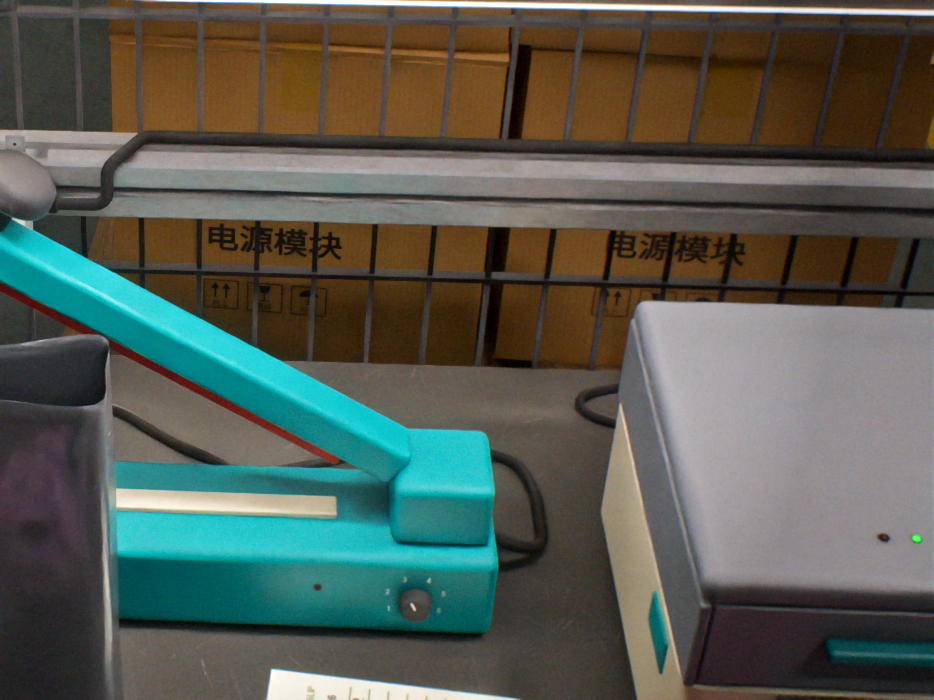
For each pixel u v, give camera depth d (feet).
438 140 3.749
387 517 3.495
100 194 3.731
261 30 3.902
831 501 3.006
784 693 2.991
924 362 3.296
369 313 4.308
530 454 3.941
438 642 3.508
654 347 3.349
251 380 3.288
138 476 3.600
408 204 3.747
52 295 3.210
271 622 3.514
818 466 3.075
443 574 3.409
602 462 3.917
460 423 4.028
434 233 4.166
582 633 3.521
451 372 4.173
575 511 3.796
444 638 3.516
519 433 3.998
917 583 2.856
